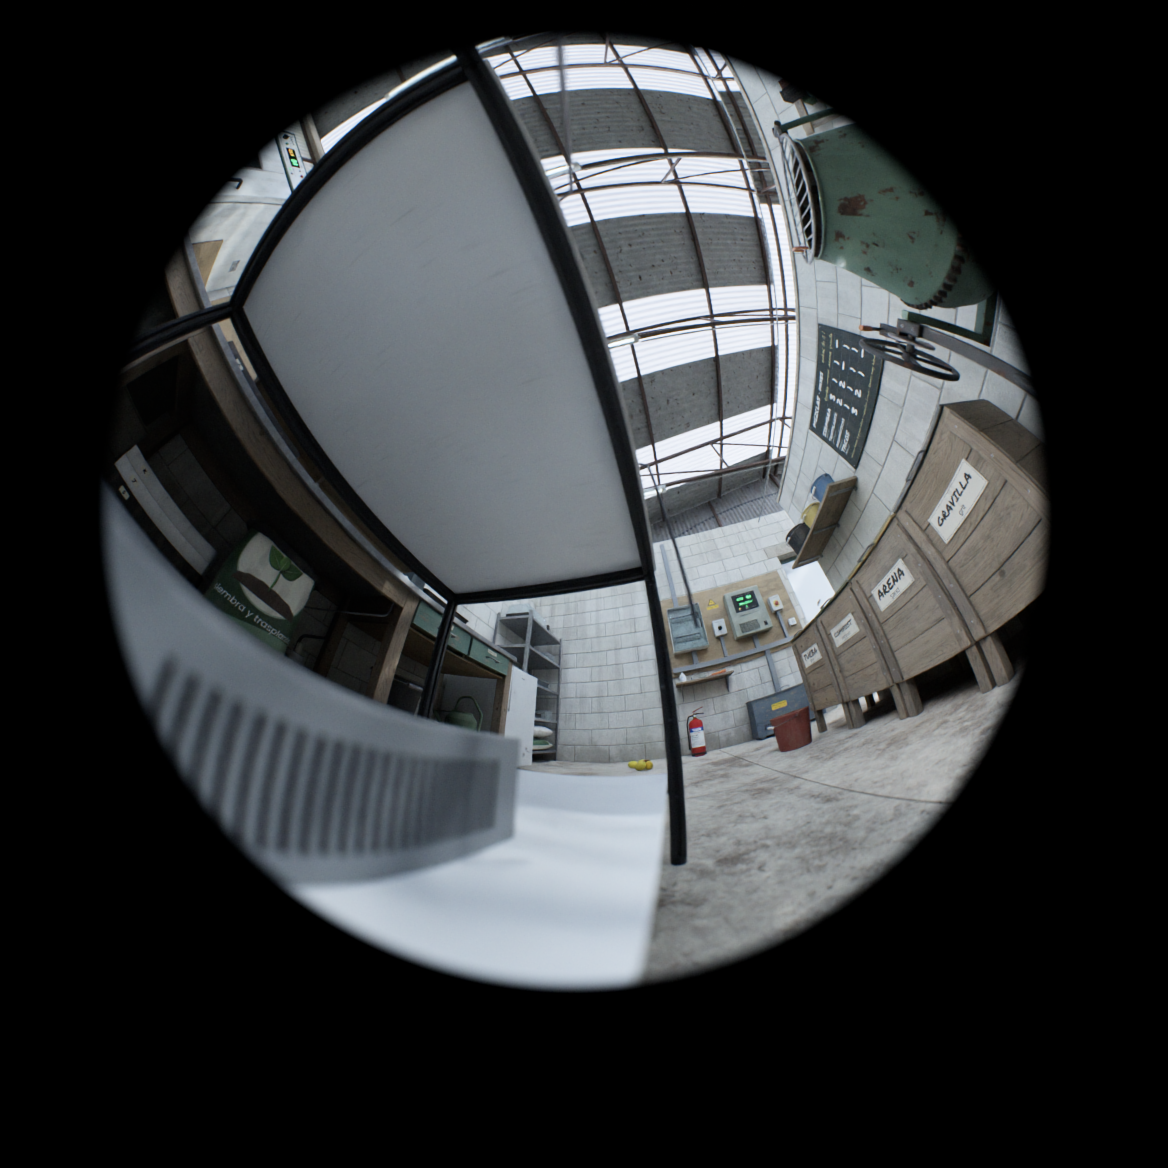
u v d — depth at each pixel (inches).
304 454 39.11
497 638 105.30
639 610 130.27
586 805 8.60
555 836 4.88
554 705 105.97
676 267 79.96
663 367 110.89
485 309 13.45
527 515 25.94
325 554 34.62
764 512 147.73
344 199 5.31
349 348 13.75
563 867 2.91
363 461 21.30
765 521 137.91
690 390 120.33
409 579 40.49
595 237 69.84
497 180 7.27
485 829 3.83
